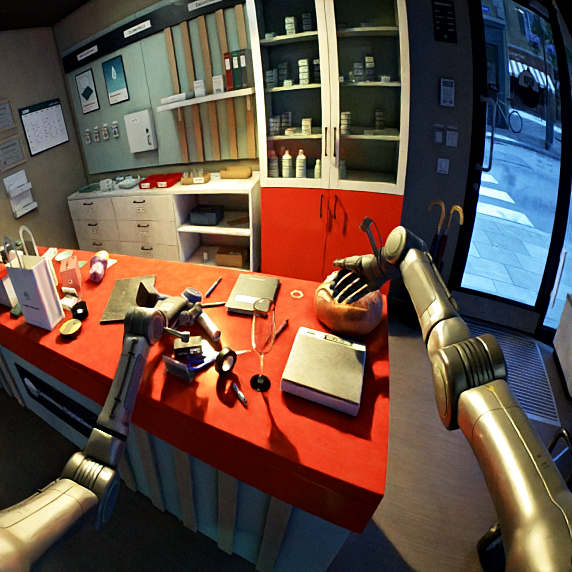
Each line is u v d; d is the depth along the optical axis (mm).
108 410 609
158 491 1128
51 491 445
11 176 2862
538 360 994
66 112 3243
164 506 1192
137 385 647
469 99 1047
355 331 751
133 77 2601
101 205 3028
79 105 3152
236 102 2150
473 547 704
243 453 686
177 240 2641
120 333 1112
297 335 800
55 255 1947
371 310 732
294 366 723
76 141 3425
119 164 3196
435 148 1355
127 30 2370
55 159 3240
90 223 3264
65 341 1165
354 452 546
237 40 1913
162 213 2590
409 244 474
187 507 1030
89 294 1409
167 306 791
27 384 1652
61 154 3291
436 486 1002
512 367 1121
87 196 3125
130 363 638
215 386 808
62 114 3192
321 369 688
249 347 882
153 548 1317
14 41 2597
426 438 1193
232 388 786
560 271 781
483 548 621
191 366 891
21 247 1856
